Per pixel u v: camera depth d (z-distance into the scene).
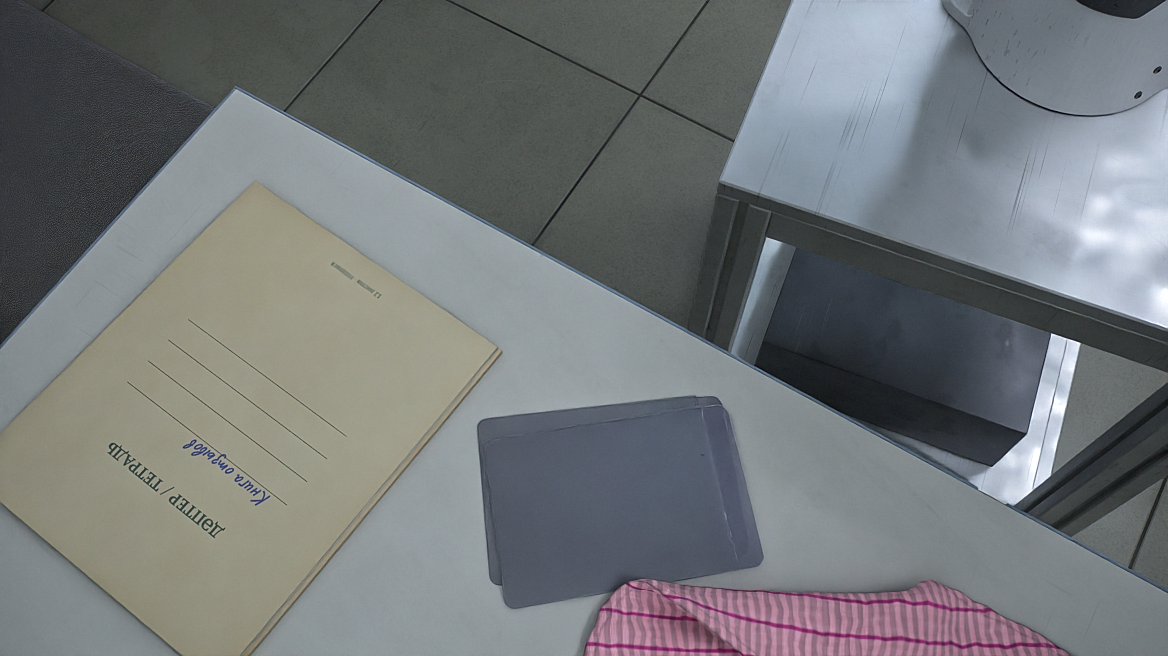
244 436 0.555
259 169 0.626
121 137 1.512
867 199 0.759
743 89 1.558
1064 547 0.538
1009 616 0.524
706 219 1.470
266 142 0.633
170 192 0.619
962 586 0.530
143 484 0.545
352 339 0.578
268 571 0.527
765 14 1.614
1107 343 0.760
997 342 1.122
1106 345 0.763
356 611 0.524
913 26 0.821
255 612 0.519
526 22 1.606
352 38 1.592
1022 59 0.779
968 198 0.759
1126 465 0.893
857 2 0.830
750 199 0.768
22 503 0.540
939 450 1.180
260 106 0.644
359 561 0.533
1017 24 0.770
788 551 0.536
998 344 1.121
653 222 1.467
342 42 1.589
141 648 0.516
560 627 0.521
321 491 0.543
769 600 0.510
